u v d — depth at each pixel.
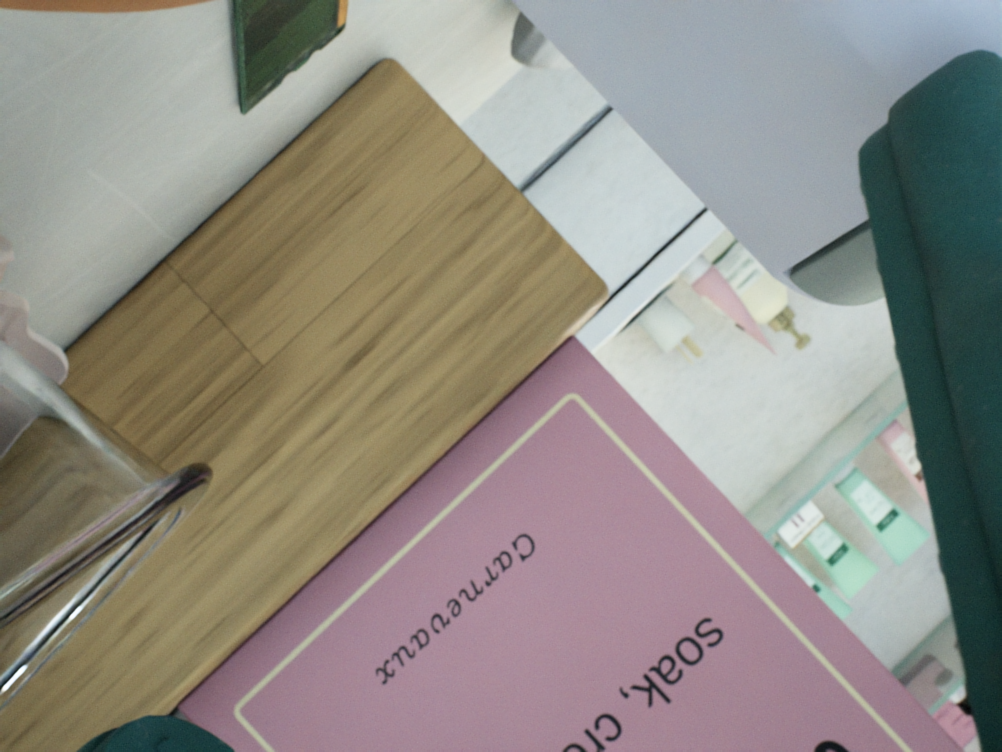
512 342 0.459
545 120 1.794
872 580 2.092
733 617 0.468
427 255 0.460
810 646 0.468
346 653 0.470
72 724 0.453
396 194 0.460
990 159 0.103
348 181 0.460
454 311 0.459
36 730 0.452
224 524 0.456
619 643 0.469
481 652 0.469
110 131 0.336
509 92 1.795
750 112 0.163
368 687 0.469
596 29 0.183
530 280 0.460
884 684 0.467
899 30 0.132
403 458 0.457
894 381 2.108
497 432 0.471
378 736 0.469
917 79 0.133
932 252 0.102
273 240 0.459
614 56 0.185
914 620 2.090
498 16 0.543
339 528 0.456
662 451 0.470
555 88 1.797
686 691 0.468
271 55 0.370
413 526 0.470
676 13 0.159
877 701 0.467
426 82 0.541
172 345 0.458
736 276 1.995
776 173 0.171
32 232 0.351
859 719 0.467
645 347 2.103
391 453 0.457
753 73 0.155
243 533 0.456
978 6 0.129
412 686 0.469
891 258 0.105
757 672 0.468
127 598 0.454
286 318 0.458
